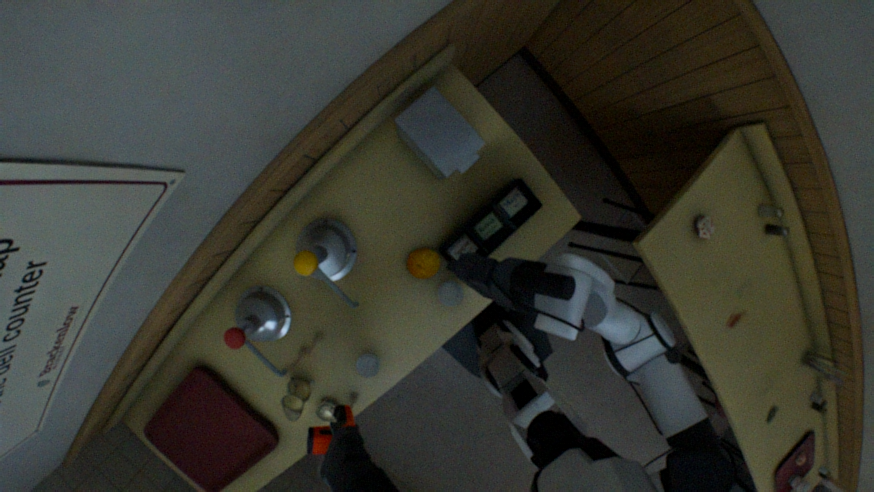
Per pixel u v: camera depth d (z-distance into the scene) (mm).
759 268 859
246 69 274
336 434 547
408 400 1861
